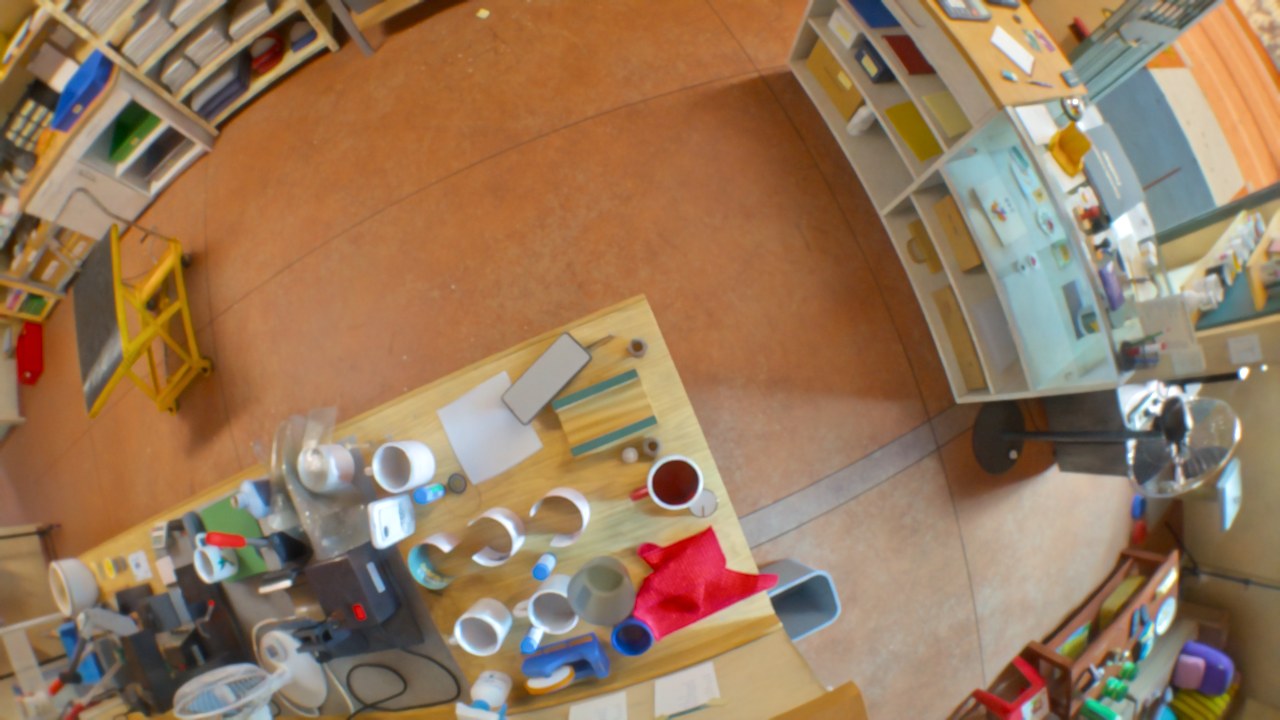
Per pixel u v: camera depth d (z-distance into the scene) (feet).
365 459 2.897
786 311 5.854
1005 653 5.284
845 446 5.683
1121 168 2.766
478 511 2.867
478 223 5.982
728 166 6.052
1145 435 2.875
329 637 2.511
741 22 6.338
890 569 5.506
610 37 6.294
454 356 5.808
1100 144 2.786
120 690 2.411
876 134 5.780
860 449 5.677
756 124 6.124
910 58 4.044
